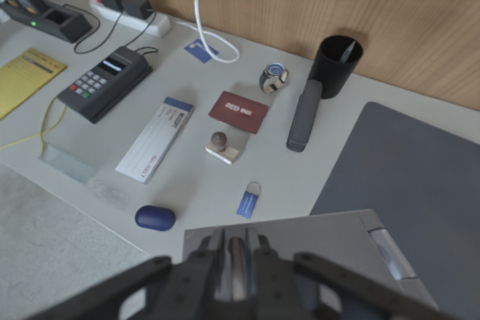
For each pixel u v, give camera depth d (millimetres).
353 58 390
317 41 449
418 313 55
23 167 398
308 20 421
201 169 383
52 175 389
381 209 338
